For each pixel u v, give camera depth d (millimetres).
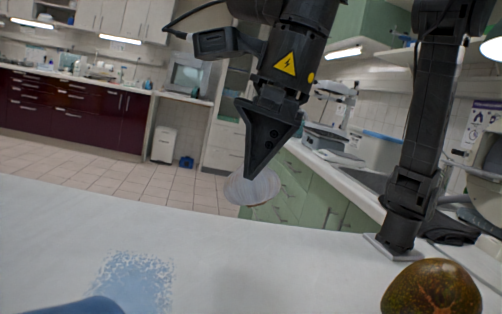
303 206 1242
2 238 256
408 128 390
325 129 1705
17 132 3155
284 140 255
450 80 333
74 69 3080
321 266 362
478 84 1005
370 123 1833
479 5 288
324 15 248
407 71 1527
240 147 3669
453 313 226
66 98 3111
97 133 3252
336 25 1834
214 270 307
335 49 2041
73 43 3506
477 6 290
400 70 1591
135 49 3650
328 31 261
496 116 956
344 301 295
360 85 1944
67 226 310
